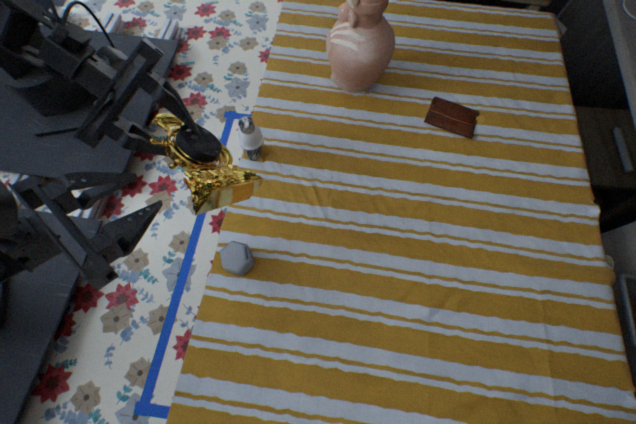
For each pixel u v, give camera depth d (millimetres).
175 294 535
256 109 685
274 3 818
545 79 724
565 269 546
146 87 378
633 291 610
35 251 317
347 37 581
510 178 624
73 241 531
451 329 516
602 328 517
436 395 480
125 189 610
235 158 638
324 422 465
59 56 346
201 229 579
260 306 527
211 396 477
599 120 1006
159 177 620
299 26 784
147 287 539
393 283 544
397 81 718
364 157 640
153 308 526
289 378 487
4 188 256
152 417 467
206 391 480
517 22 796
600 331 515
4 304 490
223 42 763
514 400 478
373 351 503
